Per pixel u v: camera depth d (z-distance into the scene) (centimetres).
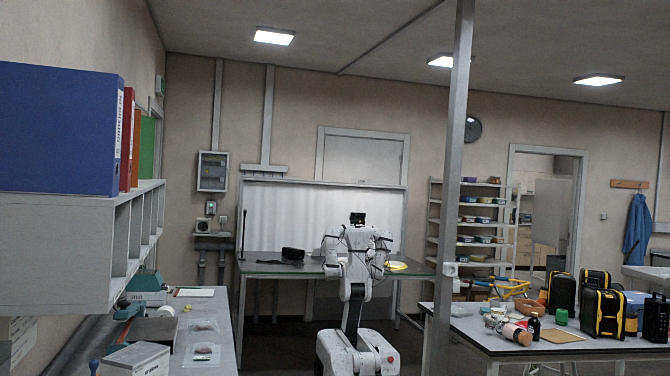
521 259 889.2
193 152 472.2
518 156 958.0
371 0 287.8
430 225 542.2
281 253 461.2
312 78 499.1
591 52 370.0
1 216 94.7
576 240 592.1
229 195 483.1
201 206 476.6
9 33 112.3
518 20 307.1
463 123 254.2
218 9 324.7
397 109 525.0
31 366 140.9
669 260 596.6
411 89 528.1
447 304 257.0
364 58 423.1
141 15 302.8
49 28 138.3
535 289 743.8
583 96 549.3
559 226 688.0
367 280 360.6
